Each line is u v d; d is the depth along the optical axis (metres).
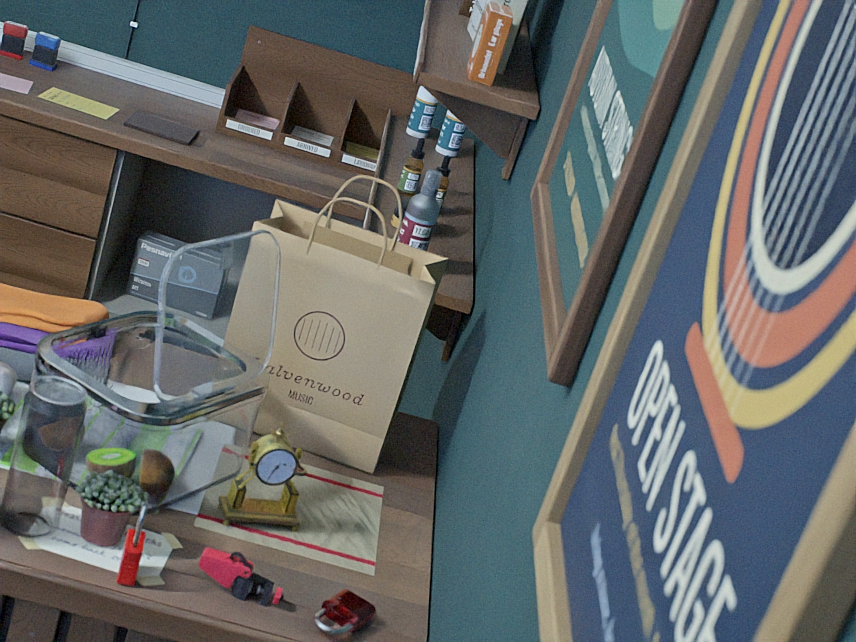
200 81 3.444
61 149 3.105
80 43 3.421
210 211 3.552
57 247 3.189
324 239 2.002
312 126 3.460
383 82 3.413
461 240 2.418
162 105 3.336
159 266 3.334
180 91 3.427
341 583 1.745
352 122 3.452
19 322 2.023
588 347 1.285
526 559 1.286
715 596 0.744
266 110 3.450
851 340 0.663
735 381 0.813
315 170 3.241
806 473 0.670
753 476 0.739
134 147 3.083
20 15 3.402
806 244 0.761
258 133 3.277
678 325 0.967
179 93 3.429
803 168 0.803
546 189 1.717
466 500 1.724
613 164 1.360
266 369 1.866
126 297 3.356
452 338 2.296
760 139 0.902
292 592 1.700
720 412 0.823
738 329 0.835
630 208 1.237
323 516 1.866
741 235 0.883
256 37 3.385
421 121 2.863
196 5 3.377
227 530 1.773
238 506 1.781
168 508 1.781
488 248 2.234
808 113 0.822
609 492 1.020
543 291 1.468
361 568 1.784
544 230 1.584
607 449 1.062
